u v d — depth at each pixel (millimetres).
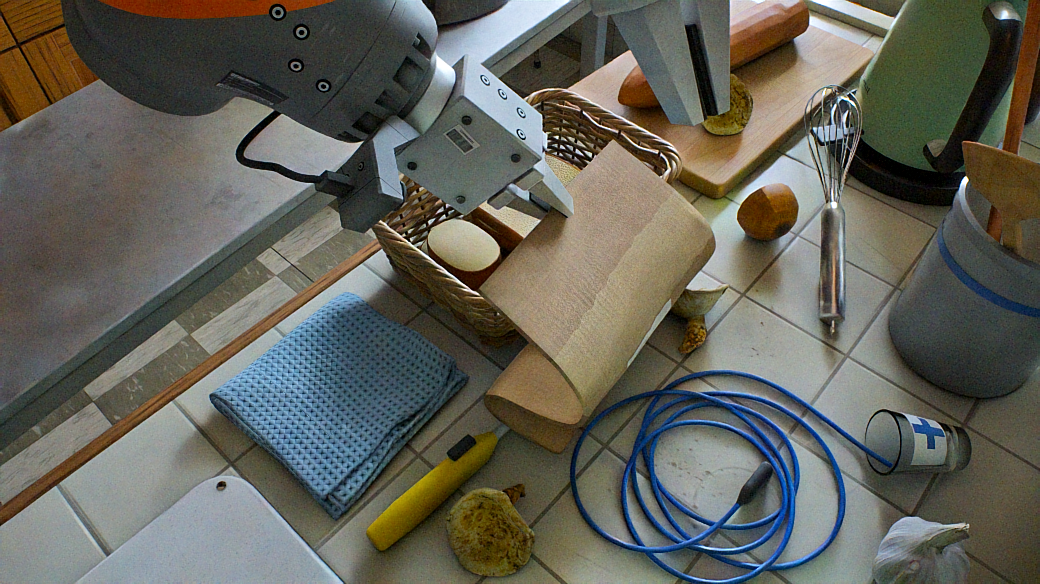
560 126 748
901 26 679
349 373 593
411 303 653
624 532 515
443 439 565
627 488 537
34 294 684
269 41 365
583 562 502
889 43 697
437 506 522
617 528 517
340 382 588
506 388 535
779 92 821
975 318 526
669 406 575
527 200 513
